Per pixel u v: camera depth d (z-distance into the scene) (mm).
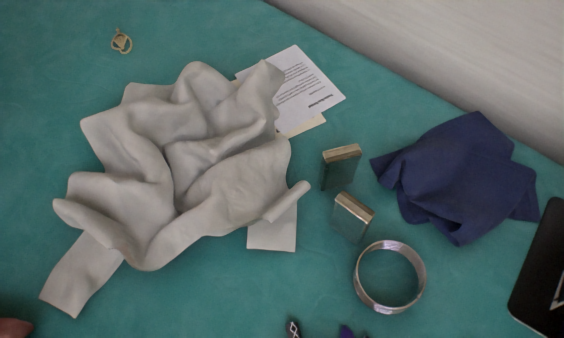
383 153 510
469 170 496
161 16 609
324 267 444
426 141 499
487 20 482
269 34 597
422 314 424
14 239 451
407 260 450
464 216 432
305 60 575
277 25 606
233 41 589
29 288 427
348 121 531
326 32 659
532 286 438
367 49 631
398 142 518
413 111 542
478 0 472
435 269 446
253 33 597
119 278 434
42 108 531
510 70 510
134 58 571
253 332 413
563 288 424
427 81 604
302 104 539
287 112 533
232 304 424
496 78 530
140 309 420
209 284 433
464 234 437
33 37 587
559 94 492
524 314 424
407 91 557
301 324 417
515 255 455
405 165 457
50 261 441
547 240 462
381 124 530
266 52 581
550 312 426
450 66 560
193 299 426
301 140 516
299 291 432
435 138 512
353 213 406
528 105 529
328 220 468
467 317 424
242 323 416
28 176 486
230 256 447
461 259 451
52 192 477
